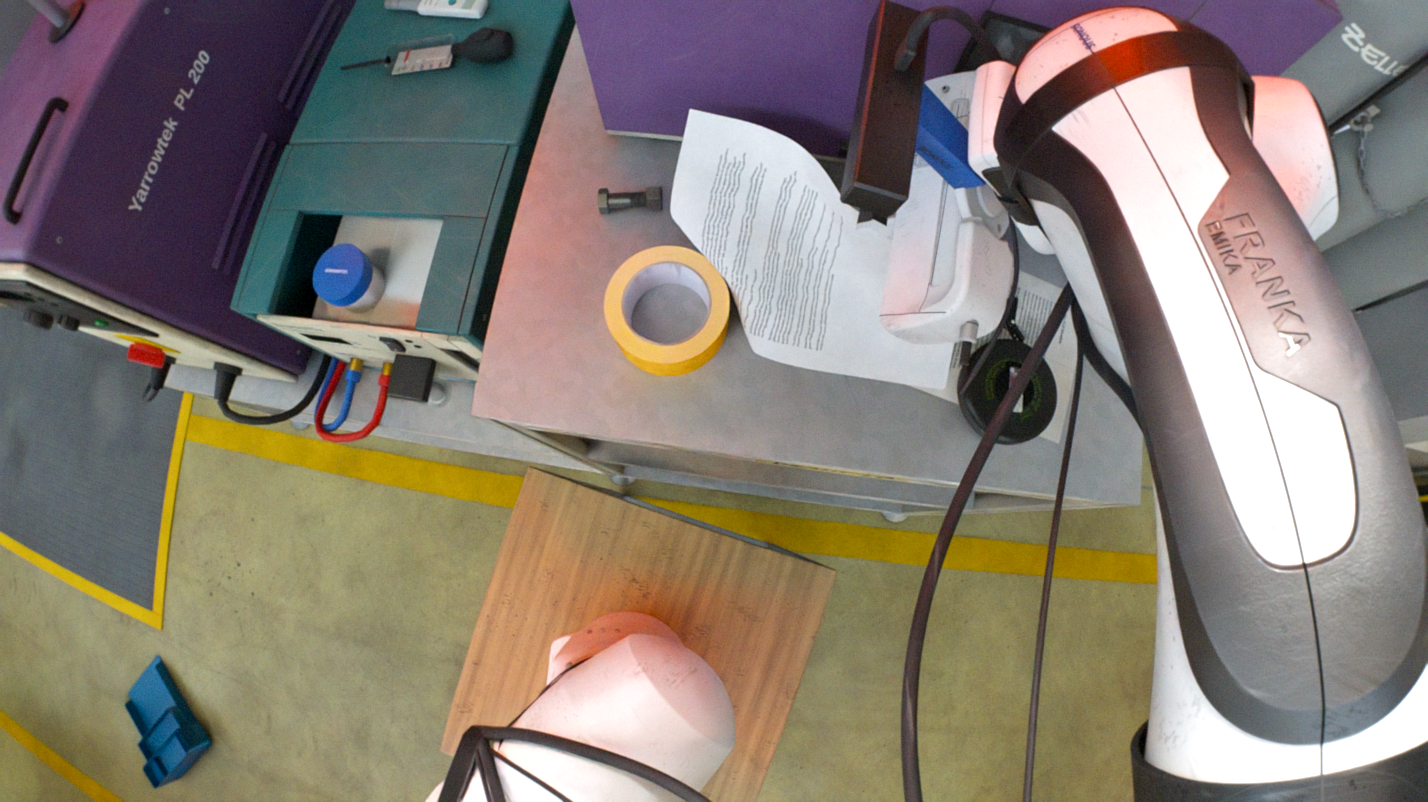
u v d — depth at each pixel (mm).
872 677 1374
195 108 574
